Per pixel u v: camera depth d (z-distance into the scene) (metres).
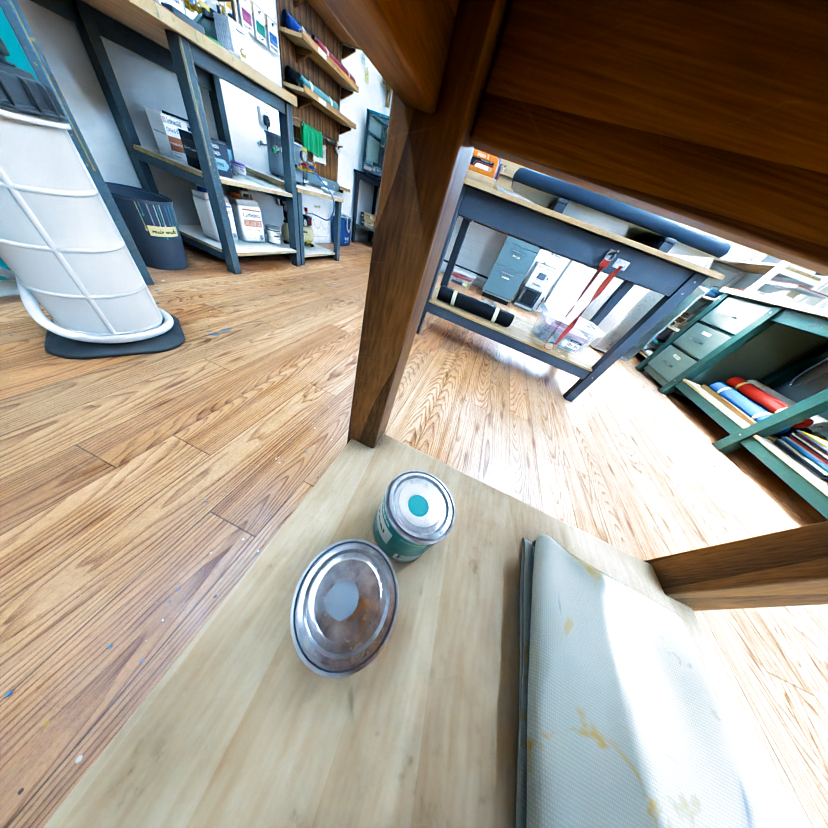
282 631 0.265
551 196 1.040
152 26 0.901
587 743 0.247
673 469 1.249
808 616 0.794
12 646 0.341
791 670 0.643
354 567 0.241
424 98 0.155
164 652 0.375
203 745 0.203
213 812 0.184
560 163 0.184
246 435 0.688
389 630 0.213
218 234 1.323
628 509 0.924
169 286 1.146
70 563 0.414
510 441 1.024
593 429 1.318
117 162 1.219
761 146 0.151
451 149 0.184
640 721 0.276
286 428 0.745
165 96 1.267
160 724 0.204
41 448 0.524
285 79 1.729
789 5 0.124
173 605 0.413
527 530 0.449
